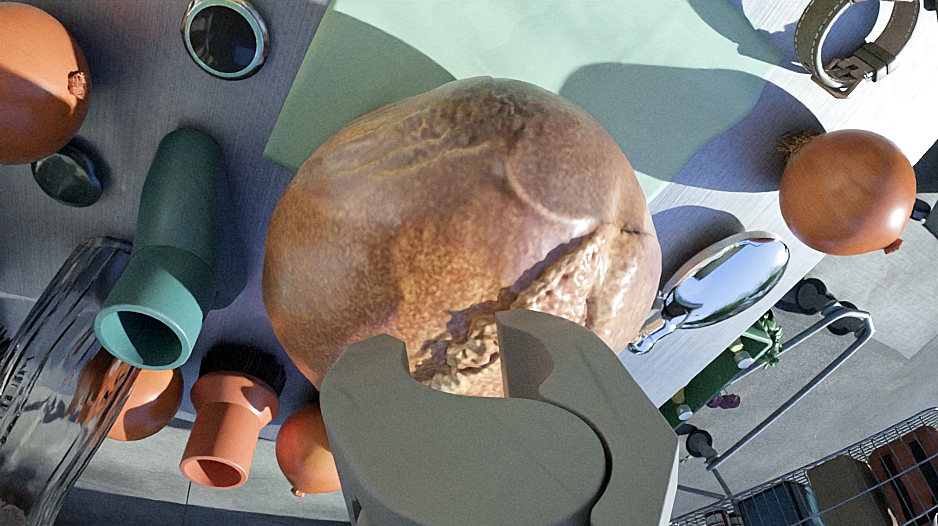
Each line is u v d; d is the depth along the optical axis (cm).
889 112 30.2
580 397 11.7
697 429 219.0
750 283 35.1
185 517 249.5
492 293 21.3
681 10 25.8
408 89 28.1
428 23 25.8
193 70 26.6
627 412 10.9
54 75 21.1
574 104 23.0
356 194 21.2
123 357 25.1
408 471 10.0
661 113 29.7
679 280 36.1
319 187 22.2
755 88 28.4
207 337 39.9
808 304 159.5
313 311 23.0
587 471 9.4
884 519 119.0
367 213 20.8
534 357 15.7
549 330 15.6
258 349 41.1
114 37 25.1
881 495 126.7
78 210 31.7
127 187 30.9
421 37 26.3
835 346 188.3
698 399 116.3
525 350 16.2
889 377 206.3
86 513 247.0
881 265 161.6
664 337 43.0
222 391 37.5
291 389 44.7
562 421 10.9
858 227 26.8
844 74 26.9
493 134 20.3
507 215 20.2
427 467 10.1
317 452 40.2
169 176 26.7
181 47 25.8
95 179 29.4
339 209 21.4
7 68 19.3
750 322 42.4
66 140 23.7
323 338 23.6
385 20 25.7
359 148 21.6
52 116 21.7
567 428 10.7
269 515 249.3
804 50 25.4
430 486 9.5
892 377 206.5
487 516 8.6
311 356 25.0
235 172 30.8
